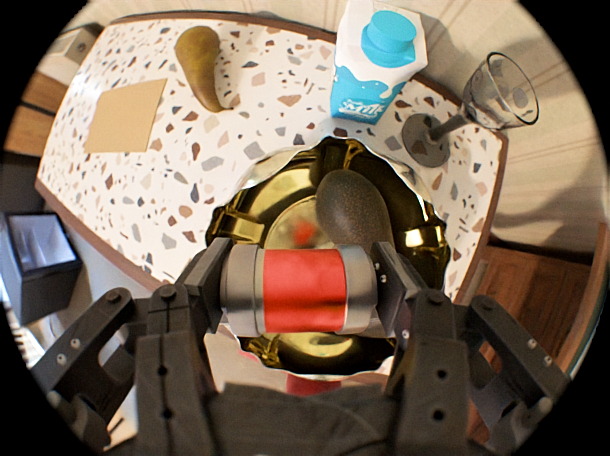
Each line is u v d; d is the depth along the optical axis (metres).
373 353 0.215
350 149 0.207
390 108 0.246
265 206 0.235
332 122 0.248
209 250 0.085
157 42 0.244
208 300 0.069
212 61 0.214
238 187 0.174
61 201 0.258
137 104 0.247
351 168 0.223
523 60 0.122
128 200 0.255
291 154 0.169
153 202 0.255
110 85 0.248
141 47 0.244
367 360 0.205
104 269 0.900
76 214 0.258
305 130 0.249
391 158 0.173
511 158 0.304
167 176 0.253
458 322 0.055
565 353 0.134
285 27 0.243
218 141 0.251
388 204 0.232
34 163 0.729
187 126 0.250
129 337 0.051
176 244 0.257
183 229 0.256
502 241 0.770
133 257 0.259
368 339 0.231
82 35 0.237
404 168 0.168
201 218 0.255
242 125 0.249
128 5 0.215
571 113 0.118
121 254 0.260
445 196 0.250
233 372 0.910
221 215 0.209
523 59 0.121
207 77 0.215
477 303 0.055
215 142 0.251
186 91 0.248
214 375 0.914
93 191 0.256
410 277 0.072
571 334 0.139
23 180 0.634
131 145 0.250
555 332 0.319
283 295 0.080
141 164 0.253
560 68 0.086
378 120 0.247
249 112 0.249
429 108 0.245
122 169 0.254
